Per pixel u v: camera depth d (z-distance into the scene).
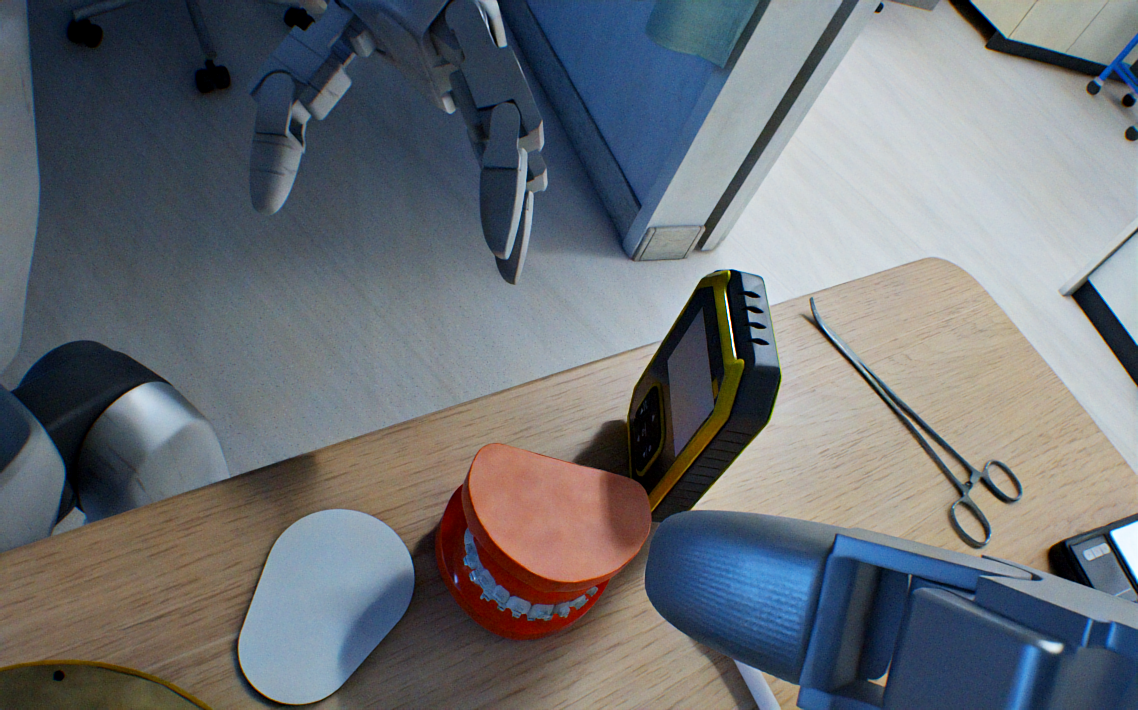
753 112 1.509
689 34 1.287
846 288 0.534
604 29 1.757
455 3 0.301
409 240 1.569
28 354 1.151
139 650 0.264
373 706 0.285
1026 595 0.090
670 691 0.330
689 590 0.124
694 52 1.316
